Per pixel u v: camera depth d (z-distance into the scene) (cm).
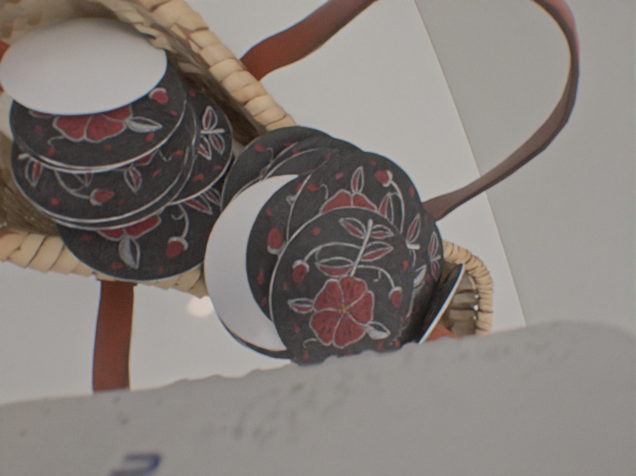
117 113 16.2
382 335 18.8
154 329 37.1
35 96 14.8
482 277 26.4
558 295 54.4
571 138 39.1
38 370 32.7
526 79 39.5
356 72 42.8
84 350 34.4
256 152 17.4
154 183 16.0
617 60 30.6
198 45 16.0
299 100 40.3
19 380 31.9
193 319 38.8
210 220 17.6
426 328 20.1
